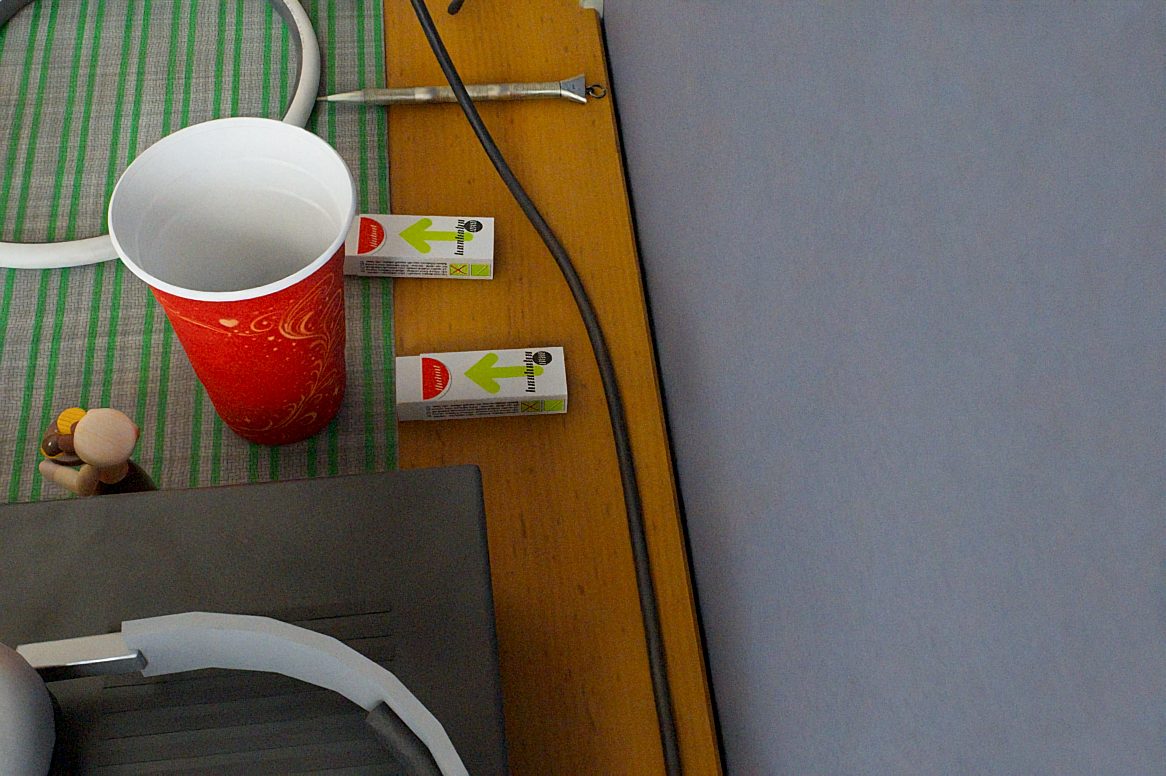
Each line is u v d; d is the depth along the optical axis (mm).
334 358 505
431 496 425
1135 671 175
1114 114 171
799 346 337
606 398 547
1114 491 178
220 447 530
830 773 334
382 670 360
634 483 524
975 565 228
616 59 647
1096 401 181
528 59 660
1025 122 197
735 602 441
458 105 640
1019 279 203
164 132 622
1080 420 186
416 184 612
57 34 655
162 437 531
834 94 292
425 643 398
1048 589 200
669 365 547
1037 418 200
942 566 245
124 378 546
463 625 401
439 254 571
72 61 645
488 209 605
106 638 370
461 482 428
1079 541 189
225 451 529
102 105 630
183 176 480
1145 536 170
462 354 545
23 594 402
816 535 332
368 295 574
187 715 383
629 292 582
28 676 357
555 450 537
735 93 391
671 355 540
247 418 511
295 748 379
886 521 276
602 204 609
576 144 629
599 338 561
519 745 470
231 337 461
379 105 637
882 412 274
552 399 538
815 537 333
